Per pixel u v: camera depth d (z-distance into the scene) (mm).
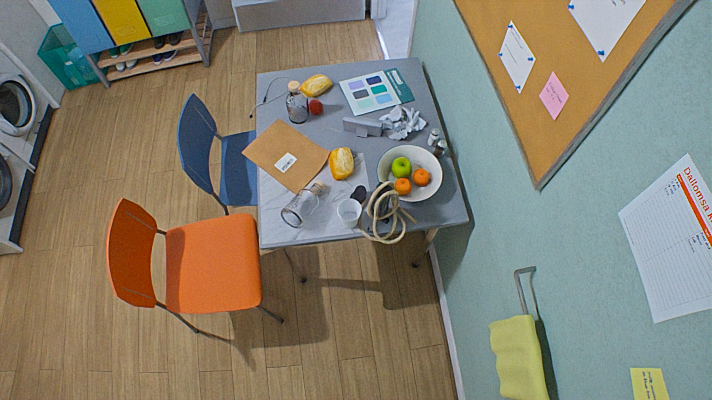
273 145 1467
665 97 449
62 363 1727
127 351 1787
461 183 1454
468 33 1121
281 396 1719
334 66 1658
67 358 1743
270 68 2655
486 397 1348
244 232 1610
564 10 637
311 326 1876
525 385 868
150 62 2657
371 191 1381
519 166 975
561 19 655
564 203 781
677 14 392
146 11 2103
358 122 1404
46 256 2015
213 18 2791
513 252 1066
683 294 446
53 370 1705
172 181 2250
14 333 1785
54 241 2062
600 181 644
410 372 1770
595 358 675
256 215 2148
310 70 1649
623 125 557
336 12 2788
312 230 1315
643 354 530
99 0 1924
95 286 1943
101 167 2305
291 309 1915
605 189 631
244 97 2536
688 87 405
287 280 1983
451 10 1264
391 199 1250
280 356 1808
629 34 483
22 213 2111
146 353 1789
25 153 2181
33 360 1722
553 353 855
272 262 2026
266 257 2038
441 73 1499
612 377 613
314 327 1874
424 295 1943
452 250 1666
